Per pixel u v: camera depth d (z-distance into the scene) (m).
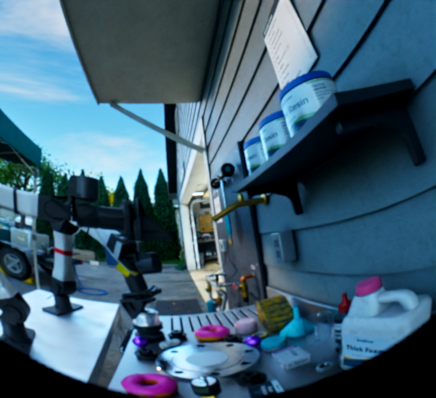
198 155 2.638
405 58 0.307
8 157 2.176
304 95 0.398
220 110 1.561
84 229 0.569
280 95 0.454
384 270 0.211
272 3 0.830
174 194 7.989
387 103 0.292
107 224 0.409
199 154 2.613
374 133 0.369
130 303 0.377
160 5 1.519
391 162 0.306
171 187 7.861
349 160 0.425
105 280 3.172
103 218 0.412
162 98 2.291
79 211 0.399
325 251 0.410
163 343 0.260
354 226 0.353
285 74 0.724
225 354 0.198
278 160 0.389
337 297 0.288
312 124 0.299
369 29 0.401
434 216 0.174
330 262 0.373
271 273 0.654
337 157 0.469
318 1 0.559
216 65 1.705
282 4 0.741
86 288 2.322
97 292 2.252
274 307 0.398
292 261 0.536
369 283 0.165
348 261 0.318
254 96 1.002
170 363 0.160
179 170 5.854
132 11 1.524
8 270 1.675
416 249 0.172
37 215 0.340
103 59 1.812
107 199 8.424
